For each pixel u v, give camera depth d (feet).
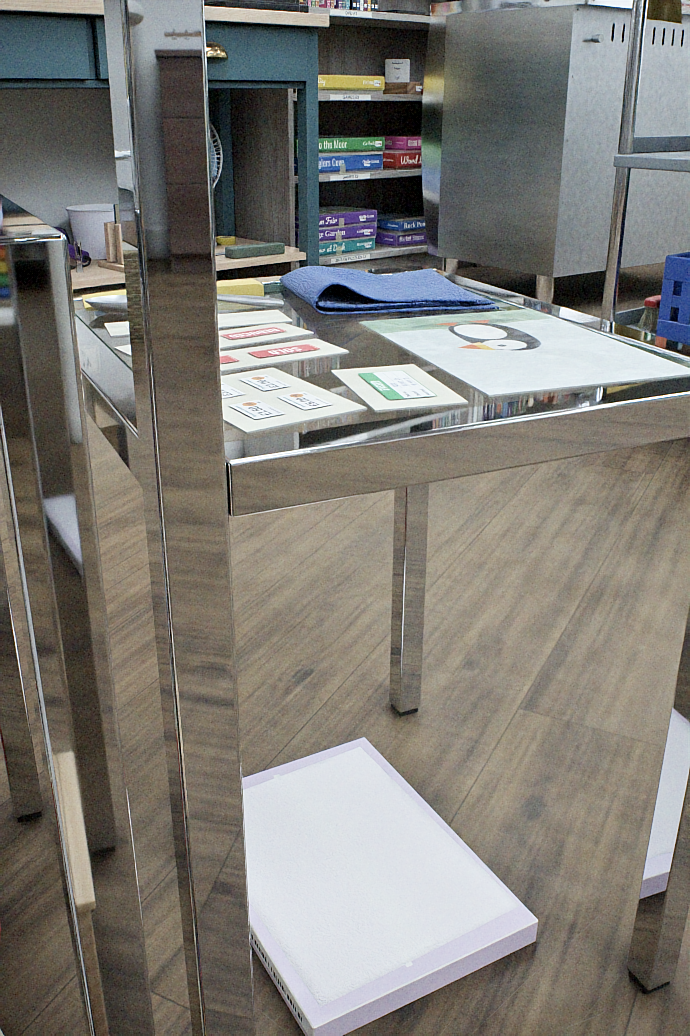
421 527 2.989
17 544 0.944
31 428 0.907
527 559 4.362
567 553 4.421
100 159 9.434
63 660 1.009
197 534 1.115
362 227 10.612
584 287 10.653
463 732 3.172
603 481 5.252
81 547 0.972
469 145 9.305
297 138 9.918
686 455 5.641
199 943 1.350
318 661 3.570
